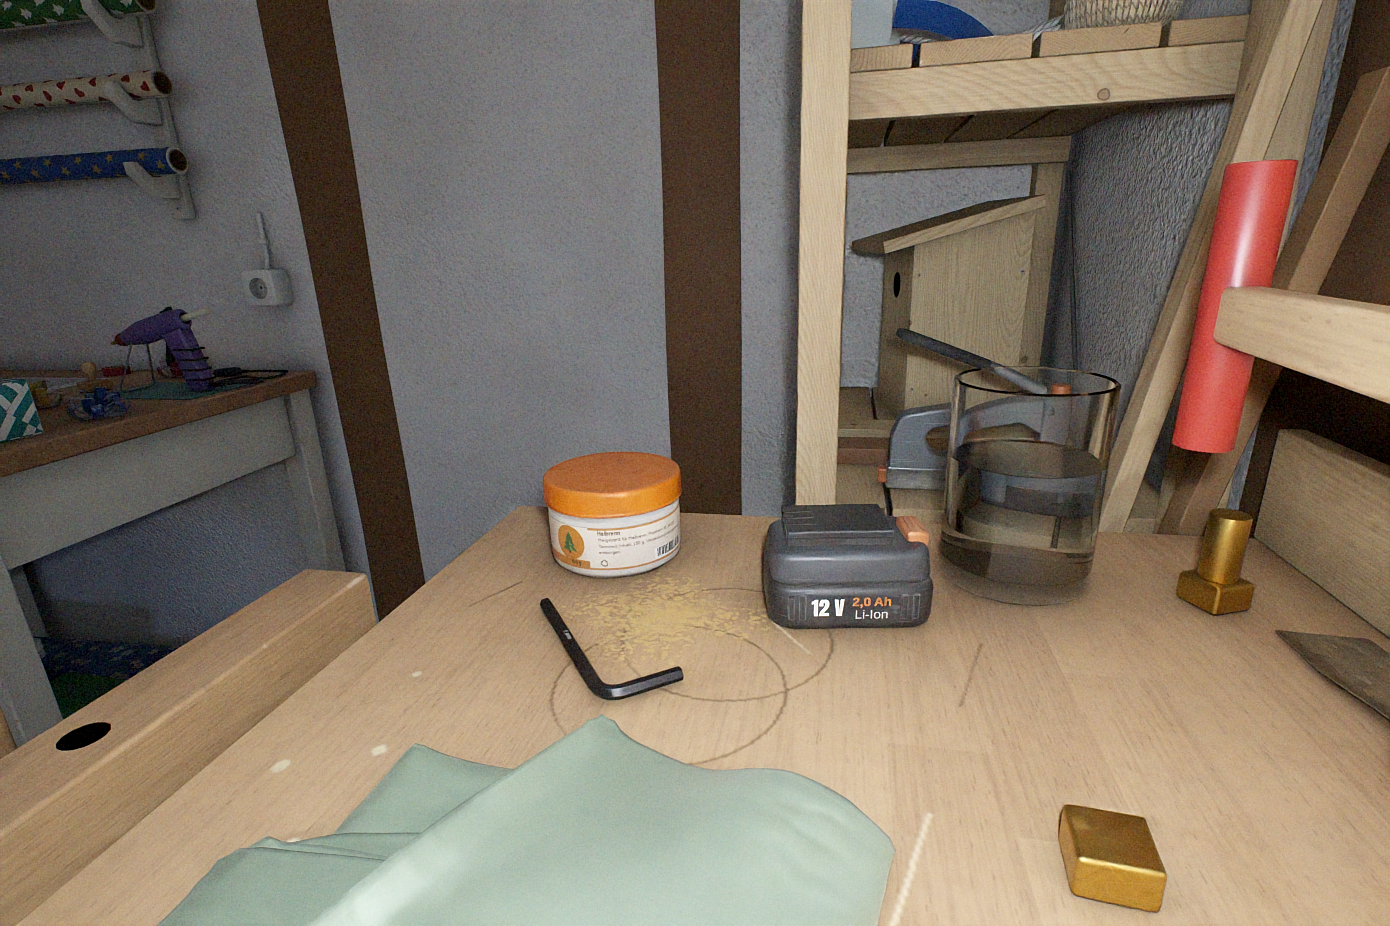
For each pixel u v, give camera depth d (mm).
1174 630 368
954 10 555
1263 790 263
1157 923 215
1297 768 273
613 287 1237
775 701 324
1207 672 333
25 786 288
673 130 1135
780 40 1066
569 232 1222
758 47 1075
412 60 1185
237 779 287
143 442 1086
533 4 1120
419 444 1417
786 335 1202
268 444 1324
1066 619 382
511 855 226
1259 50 435
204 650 382
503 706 327
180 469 1148
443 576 458
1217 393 283
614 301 1244
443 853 224
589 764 276
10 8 1217
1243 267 267
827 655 357
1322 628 365
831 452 585
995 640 365
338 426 1443
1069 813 236
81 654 1616
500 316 1296
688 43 1091
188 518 1603
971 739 295
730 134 1119
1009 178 1061
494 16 1137
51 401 1183
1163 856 237
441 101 1196
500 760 293
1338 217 414
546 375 1314
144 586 1699
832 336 555
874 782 274
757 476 1292
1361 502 375
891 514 634
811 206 528
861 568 369
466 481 1422
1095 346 874
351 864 233
